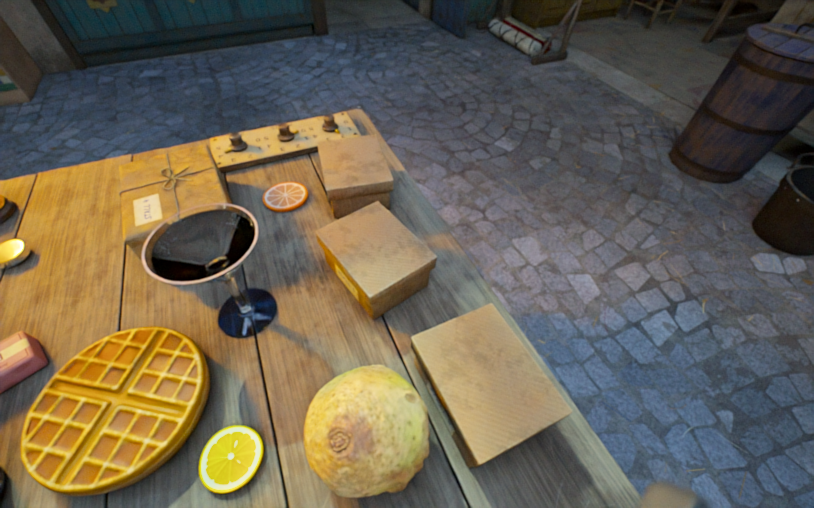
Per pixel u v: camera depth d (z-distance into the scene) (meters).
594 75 2.736
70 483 0.333
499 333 0.401
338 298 0.512
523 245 1.613
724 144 1.758
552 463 0.381
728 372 1.241
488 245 1.612
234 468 0.368
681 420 1.142
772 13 3.234
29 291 0.516
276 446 0.394
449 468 0.377
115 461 0.346
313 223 0.608
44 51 2.600
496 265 1.540
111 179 0.680
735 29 3.390
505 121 2.297
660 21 3.517
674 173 1.966
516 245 1.613
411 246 0.483
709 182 1.916
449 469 0.376
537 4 3.229
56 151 2.053
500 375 0.370
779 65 1.481
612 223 1.710
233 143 0.701
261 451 0.378
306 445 0.333
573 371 1.240
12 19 2.422
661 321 1.368
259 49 3.010
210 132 2.190
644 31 3.339
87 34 2.614
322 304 0.505
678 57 2.962
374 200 0.604
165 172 0.565
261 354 0.457
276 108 2.385
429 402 0.420
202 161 0.584
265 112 2.348
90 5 2.500
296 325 0.483
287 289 0.521
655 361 1.266
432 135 2.185
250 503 0.356
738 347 1.302
